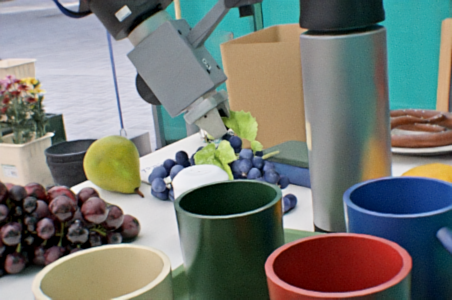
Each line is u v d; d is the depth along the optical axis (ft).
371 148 1.973
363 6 1.870
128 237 2.278
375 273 1.345
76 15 2.584
